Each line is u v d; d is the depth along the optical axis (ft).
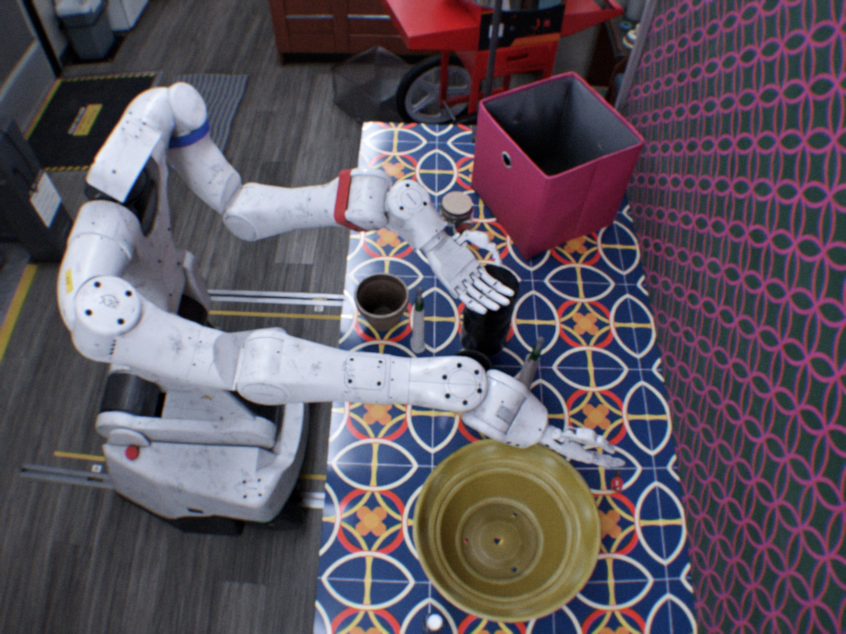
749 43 3.052
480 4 6.370
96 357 2.878
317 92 9.820
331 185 3.741
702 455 3.655
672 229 4.265
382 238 4.977
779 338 2.848
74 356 7.266
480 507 3.851
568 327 4.582
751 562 2.935
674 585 3.620
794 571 2.531
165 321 2.954
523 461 3.745
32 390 7.006
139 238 3.152
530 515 3.821
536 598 3.340
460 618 3.530
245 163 8.966
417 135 5.604
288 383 3.075
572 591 3.222
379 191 3.644
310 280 7.901
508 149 4.375
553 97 4.861
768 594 2.724
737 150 3.278
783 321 2.815
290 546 6.200
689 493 3.799
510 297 4.195
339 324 7.575
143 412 5.419
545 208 4.390
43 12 9.343
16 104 9.144
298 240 8.229
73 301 2.715
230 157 9.032
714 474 3.472
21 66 9.115
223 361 3.105
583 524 3.522
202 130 3.715
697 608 3.494
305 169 8.906
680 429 4.018
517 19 6.723
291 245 8.185
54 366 7.186
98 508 6.309
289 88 9.875
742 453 3.157
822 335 2.482
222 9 11.201
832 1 2.257
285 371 3.081
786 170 2.773
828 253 2.442
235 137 9.259
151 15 11.174
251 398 3.191
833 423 2.364
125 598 5.830
